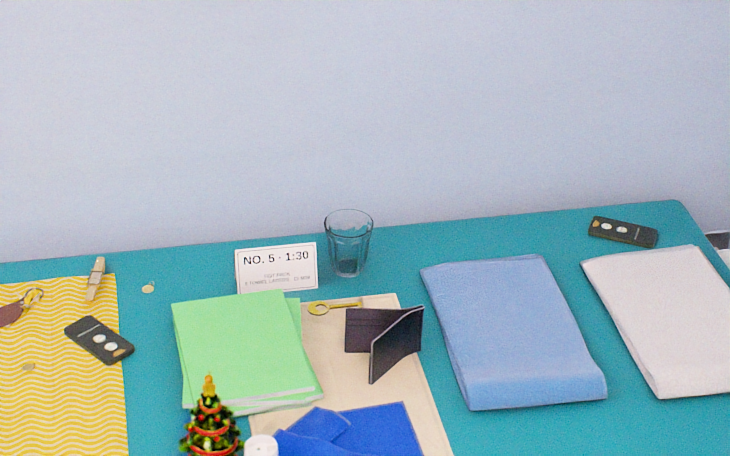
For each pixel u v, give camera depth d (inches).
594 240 87.25
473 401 72.84
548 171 90.64
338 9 80.17
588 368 74.67
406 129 86.19
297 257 81.02
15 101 79.07
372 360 73.54
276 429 71.46
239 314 77.13
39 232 84.69
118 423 71.43
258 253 80.40
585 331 79.41
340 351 76.98
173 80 80.53
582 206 93.04
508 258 84.11
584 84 87.16
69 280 81.60
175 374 74.89
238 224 87.65
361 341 76.43
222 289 81.47
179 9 77.94
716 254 86.59
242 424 71.76
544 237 87.32
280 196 87.09
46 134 80.78
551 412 73.45
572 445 71.37
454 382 75.20
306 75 82.31
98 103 80.33
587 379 73.80
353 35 81.41
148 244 87.03
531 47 84.65
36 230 84.56
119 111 80.95
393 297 81.35
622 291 81.39
